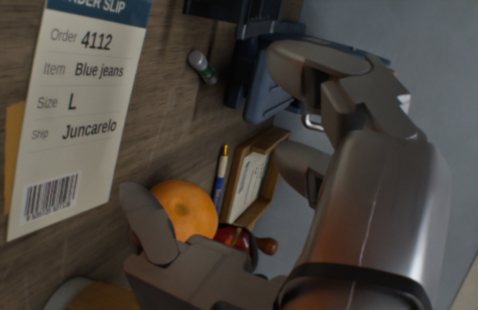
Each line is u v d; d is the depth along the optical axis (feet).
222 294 0.459
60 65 0.825
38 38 0.750
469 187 2.386
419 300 0.337
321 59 0.634
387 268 0.370
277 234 2.816
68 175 0.955
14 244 0.855
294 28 2.118
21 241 0.873
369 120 0.528
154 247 0.518
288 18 2.229
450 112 2.344
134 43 1.038
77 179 0.991
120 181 1.189
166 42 1.187
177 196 1.268
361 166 0.443
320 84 0.666
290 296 0.396
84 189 1.029
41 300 0.994
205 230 1.272
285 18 2.178
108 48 0.950
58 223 0.978
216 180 1.915
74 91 0.889
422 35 2.313
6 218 0.813
